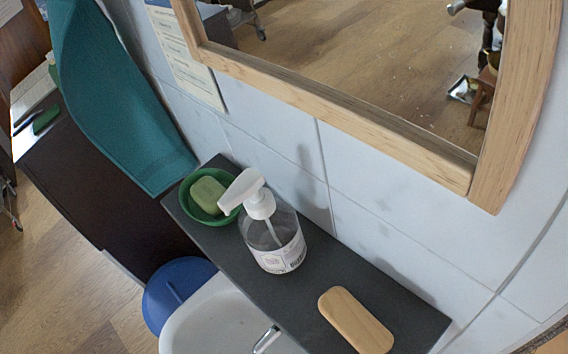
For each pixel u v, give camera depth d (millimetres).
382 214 317
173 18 362
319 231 454
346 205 361
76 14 466
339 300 354
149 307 1045
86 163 840
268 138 399
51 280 1794
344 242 434
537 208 167
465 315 313
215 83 408
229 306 766
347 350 346
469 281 271
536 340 299
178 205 529
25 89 946
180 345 682
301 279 414
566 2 87
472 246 240
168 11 359
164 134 674
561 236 159
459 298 302
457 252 260
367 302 378
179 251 1260
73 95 524
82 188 861
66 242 1982
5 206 2408
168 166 734
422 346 329
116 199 964
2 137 2623
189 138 696
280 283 416
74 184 836
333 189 362
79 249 1924
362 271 405
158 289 1084
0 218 2317
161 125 662
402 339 340
